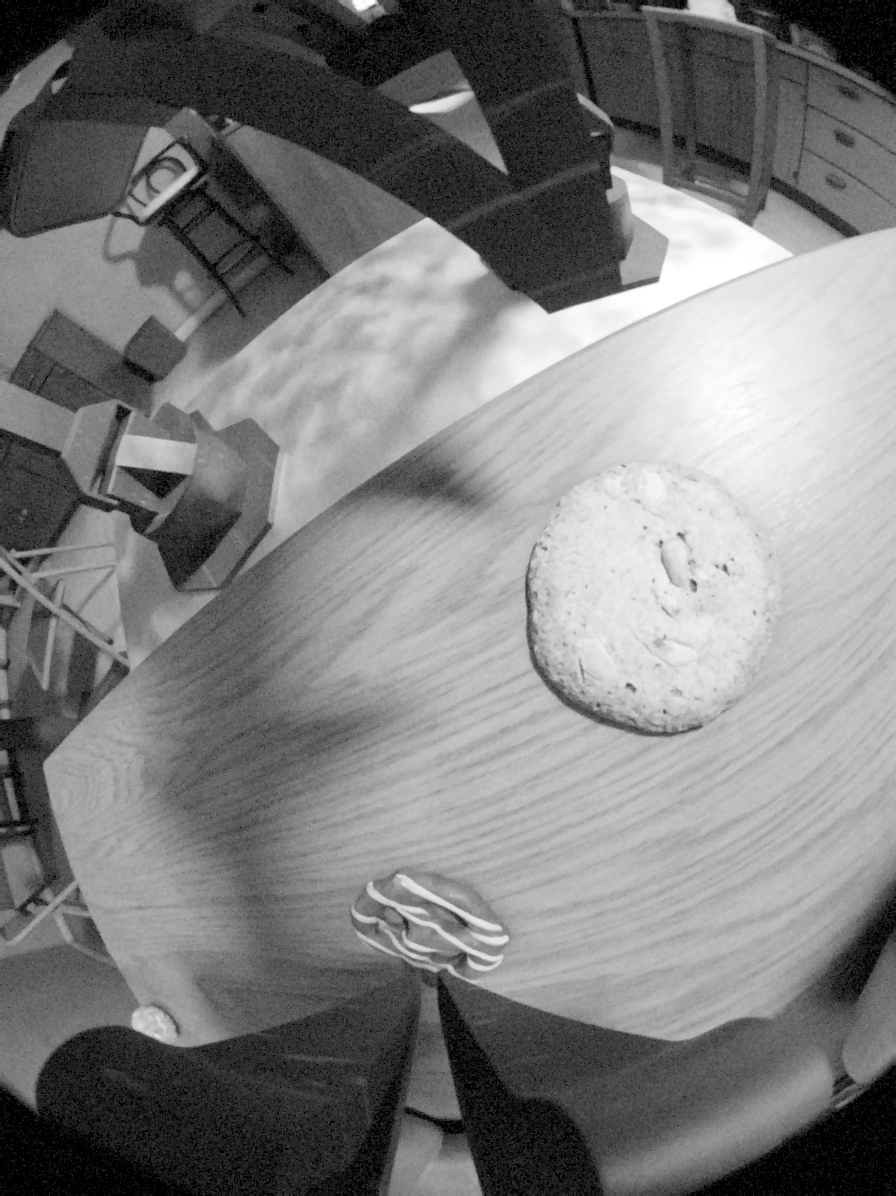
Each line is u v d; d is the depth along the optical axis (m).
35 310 1.036
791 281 0.085
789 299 0.085
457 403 0.321
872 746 0.056
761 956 0.051
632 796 0.081
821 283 0.079
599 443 0.102
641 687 0.080
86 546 1.186
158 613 0.408
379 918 0.089
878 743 0.056
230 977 0.103
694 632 0.078
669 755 0.080
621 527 0.089
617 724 0.086
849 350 0.074
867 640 0.064
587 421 0.105
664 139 0.634
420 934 0.081
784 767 0.067
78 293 1.151
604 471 0.098
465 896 0.083
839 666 0.066
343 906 0.097
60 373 1.154
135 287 1.350
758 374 0.087
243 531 0.365
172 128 0.680
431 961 0.080
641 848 0.076
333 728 0.112
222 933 0.109
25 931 0.353
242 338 1.522
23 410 0.184
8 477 1.326
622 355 0.105
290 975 0.096
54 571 0.844
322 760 0.111
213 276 1.307
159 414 0.421
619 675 0.082
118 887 0.138
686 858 0.071
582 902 0.077
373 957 0.090
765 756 0.070
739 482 0.086
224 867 0.115
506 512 0.107
